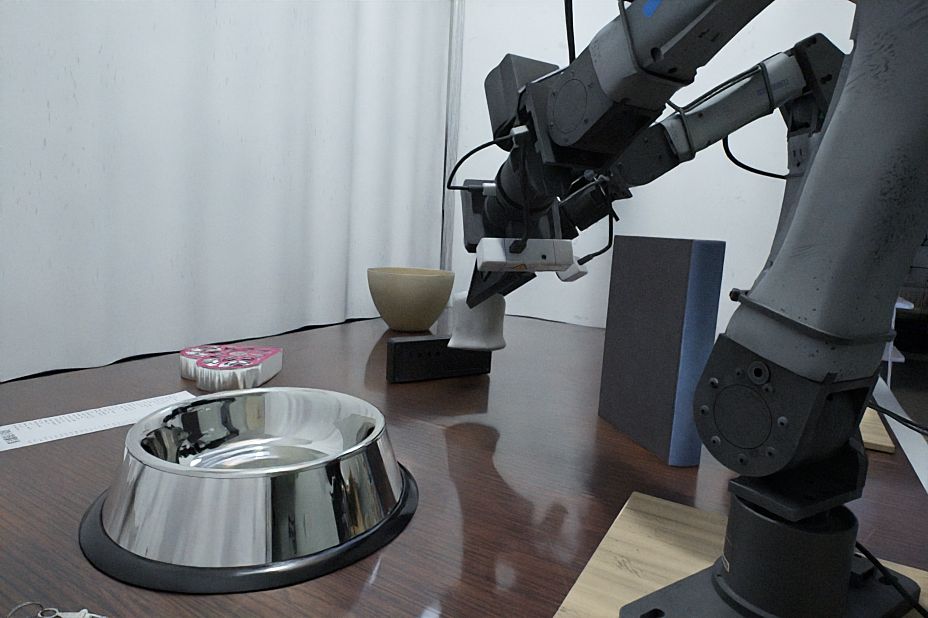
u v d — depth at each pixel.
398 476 0.439
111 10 0.742
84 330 0.748
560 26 1.314
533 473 0.504
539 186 0.470
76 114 0.713
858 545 0.324
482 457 0.533
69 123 0.711
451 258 1.487
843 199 0.257
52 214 0.715
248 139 0.946
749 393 0.298
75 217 0.727
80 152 0.720
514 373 0.852
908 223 0.253
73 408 0.602
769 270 0.292
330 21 1.081
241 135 0.934
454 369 0.803
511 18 1.358
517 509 0.438
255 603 0.315
